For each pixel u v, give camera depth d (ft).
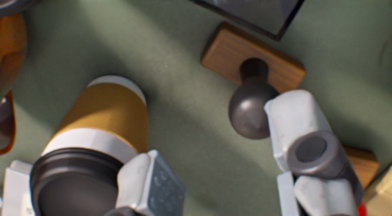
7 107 1.081
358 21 1.085
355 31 1.097
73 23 1.114
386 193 1.257
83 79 1.187
